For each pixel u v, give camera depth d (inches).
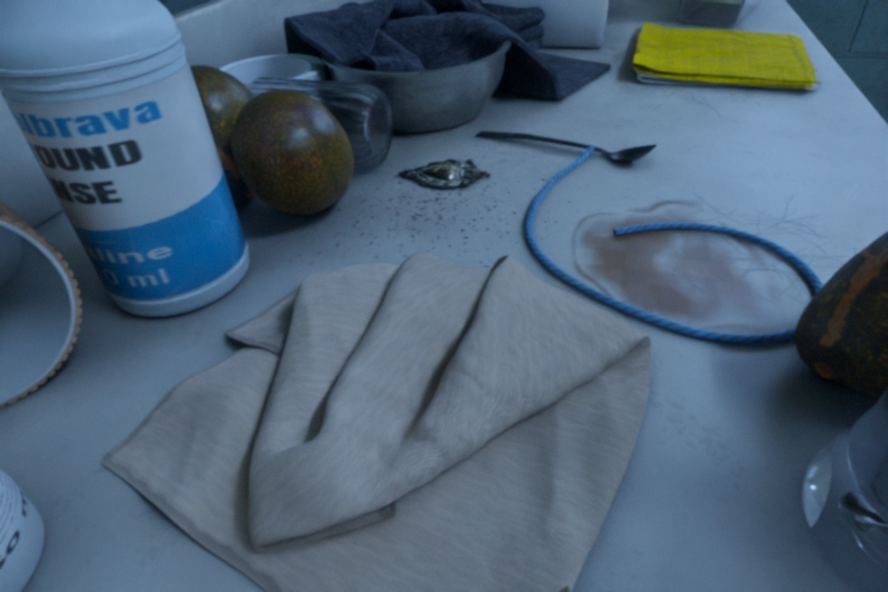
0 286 13.41
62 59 9.04
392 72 17.71
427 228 14.84
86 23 9.10
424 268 11.29
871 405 9.63
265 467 8.00
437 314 10.31
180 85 10.54
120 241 11.07
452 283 11.00
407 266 11.36
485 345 9.24
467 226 14.82
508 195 16.01
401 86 17.94
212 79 14.40
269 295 12.91
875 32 59.43
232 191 15.15
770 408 9.69
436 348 9.98
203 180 11.46
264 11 24.66
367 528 8.21
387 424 8.96
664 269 12.88
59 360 10.88
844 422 9.38
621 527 8.16
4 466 9.55
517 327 9.73
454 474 8.49
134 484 9.08
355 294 11.15
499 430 8.60
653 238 13.89
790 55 22.83
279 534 7.68
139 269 11.50
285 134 12.83
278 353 10.51
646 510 8.34
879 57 60.77
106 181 10.30
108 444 9.81
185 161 10.95
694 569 7.64
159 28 9.94
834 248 13.22
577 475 8.43
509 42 19.70
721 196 15.36
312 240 14.67
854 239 13.47
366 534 8.14
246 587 7.76
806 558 7.68
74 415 10.37
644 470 8.87
